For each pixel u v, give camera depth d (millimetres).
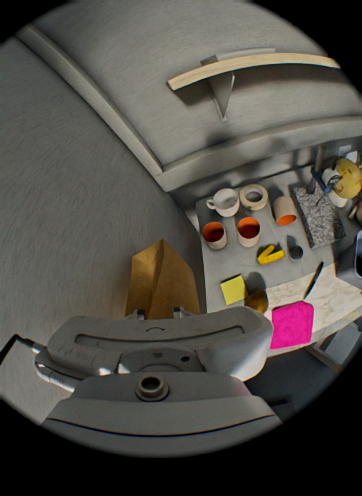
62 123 201
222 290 384
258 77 194
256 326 69
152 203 474
